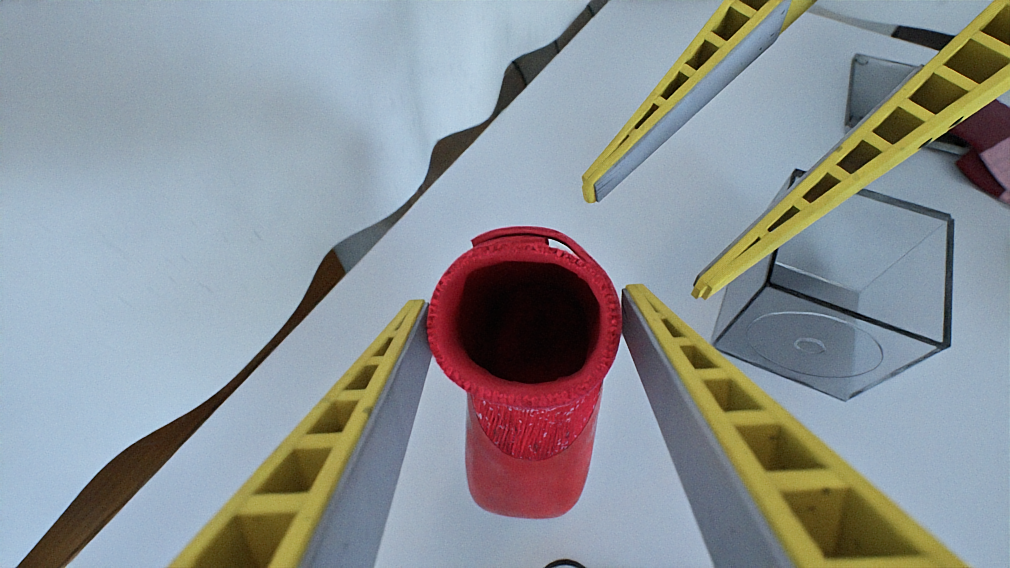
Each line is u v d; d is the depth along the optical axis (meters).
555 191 0.357
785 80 0.413
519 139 0.385
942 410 0.270
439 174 0.593
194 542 0.051
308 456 0.066
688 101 0.136
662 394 0.082
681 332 0.087
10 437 0.214
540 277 0.165
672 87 0.140
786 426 0.060
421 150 0.348
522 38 0.426
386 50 0.267
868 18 0.452
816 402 0.274
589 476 0.257
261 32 0.214
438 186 0.362
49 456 0.235
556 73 0.425
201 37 0.198
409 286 0.318
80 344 0.206
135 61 0.174
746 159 0.368
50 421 0.224
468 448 0.200
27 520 0.237
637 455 0.261
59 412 0.224
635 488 0.253
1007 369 0.281
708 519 0.063
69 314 0.194
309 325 0.305
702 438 0.063
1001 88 0.120
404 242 0.336
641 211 0.345
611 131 0.387
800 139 0.378
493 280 0.147
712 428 0.062
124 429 0.259
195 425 0.431
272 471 0.062
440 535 0.244
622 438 0.266
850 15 0.456
